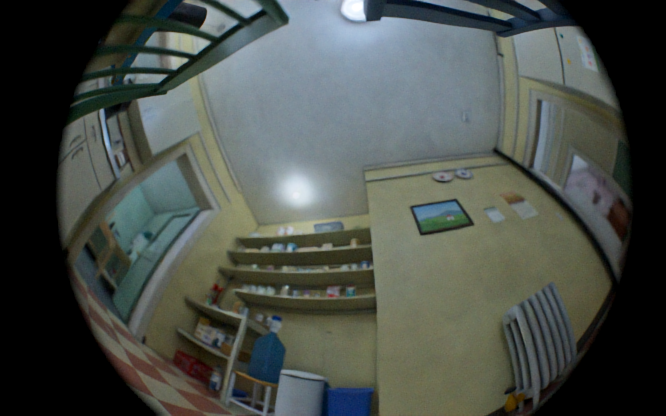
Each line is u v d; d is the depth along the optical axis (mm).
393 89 1832
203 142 1874
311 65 1714
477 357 440
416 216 1418
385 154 2285
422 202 1577
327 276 1721
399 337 689
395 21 1351
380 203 1699
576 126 890
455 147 2147
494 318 572
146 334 485
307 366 1076
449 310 730
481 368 376
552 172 1769
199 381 546
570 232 638
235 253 2147
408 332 700
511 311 453
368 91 1868
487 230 1095
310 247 2135
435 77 1687
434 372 469
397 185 1910
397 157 2297
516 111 1421
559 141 1427
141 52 66
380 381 503
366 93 1883
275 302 1590
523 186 1357
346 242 2281
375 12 224
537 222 931
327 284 1816
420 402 349
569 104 511
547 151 1820
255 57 1617
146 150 887
